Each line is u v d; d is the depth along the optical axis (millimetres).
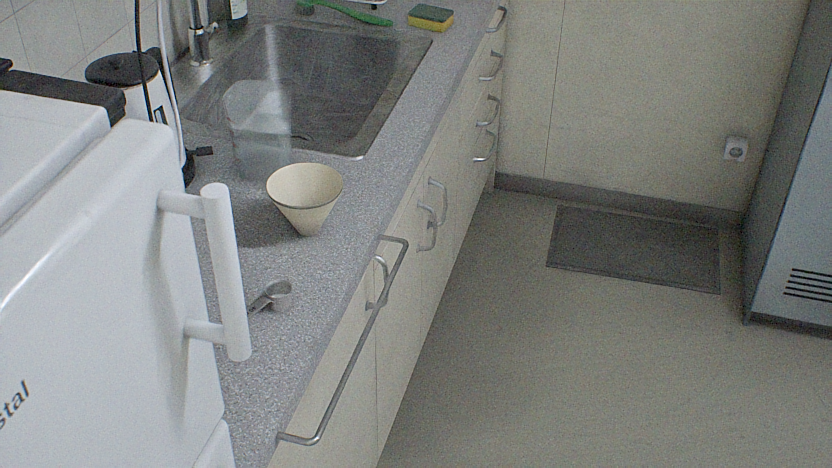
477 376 2452
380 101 1823
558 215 3034
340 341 1542
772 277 2474
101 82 1451
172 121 1528
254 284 1377
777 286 2488
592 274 2797
